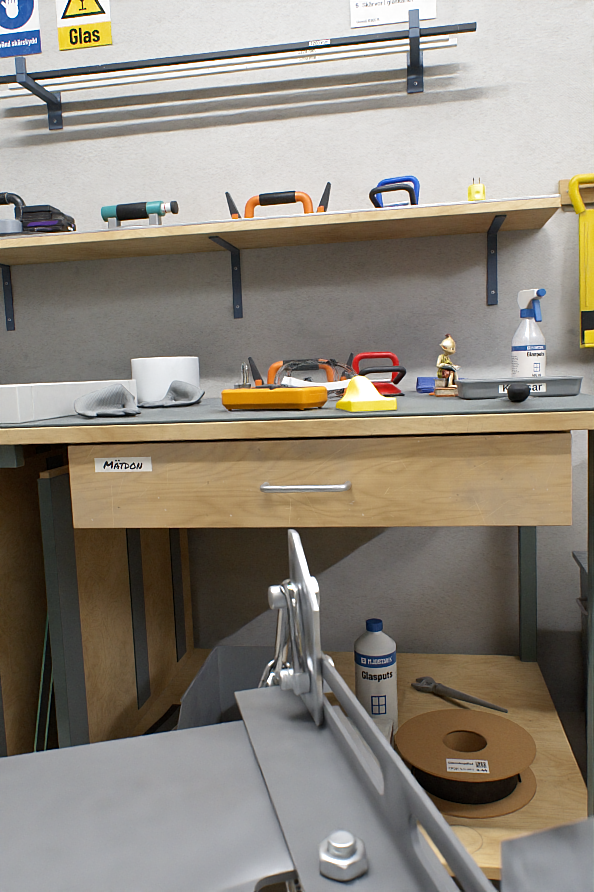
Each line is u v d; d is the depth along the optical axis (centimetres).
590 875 13.8
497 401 121.0
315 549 197.3
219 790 30.6
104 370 201.3
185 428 106.0
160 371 161.2
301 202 187.6
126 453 108.7
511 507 100.6
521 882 16.4
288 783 30.4
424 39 169.7
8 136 198.3
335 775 30.8
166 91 190.0
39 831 28.3
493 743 131.0
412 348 187.3
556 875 14.9
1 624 137.8
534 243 179.7
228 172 189.8
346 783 30.2
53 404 124.1
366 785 28.8
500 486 100.5
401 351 187.8
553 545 187.1
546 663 190.7
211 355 196.0
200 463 107.1
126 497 109.5
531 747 129.1
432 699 164.4
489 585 190.9
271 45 171.7
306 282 189.7
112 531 147.8
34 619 149.5
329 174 185.7
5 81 182.8
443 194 181.8
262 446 105.3
